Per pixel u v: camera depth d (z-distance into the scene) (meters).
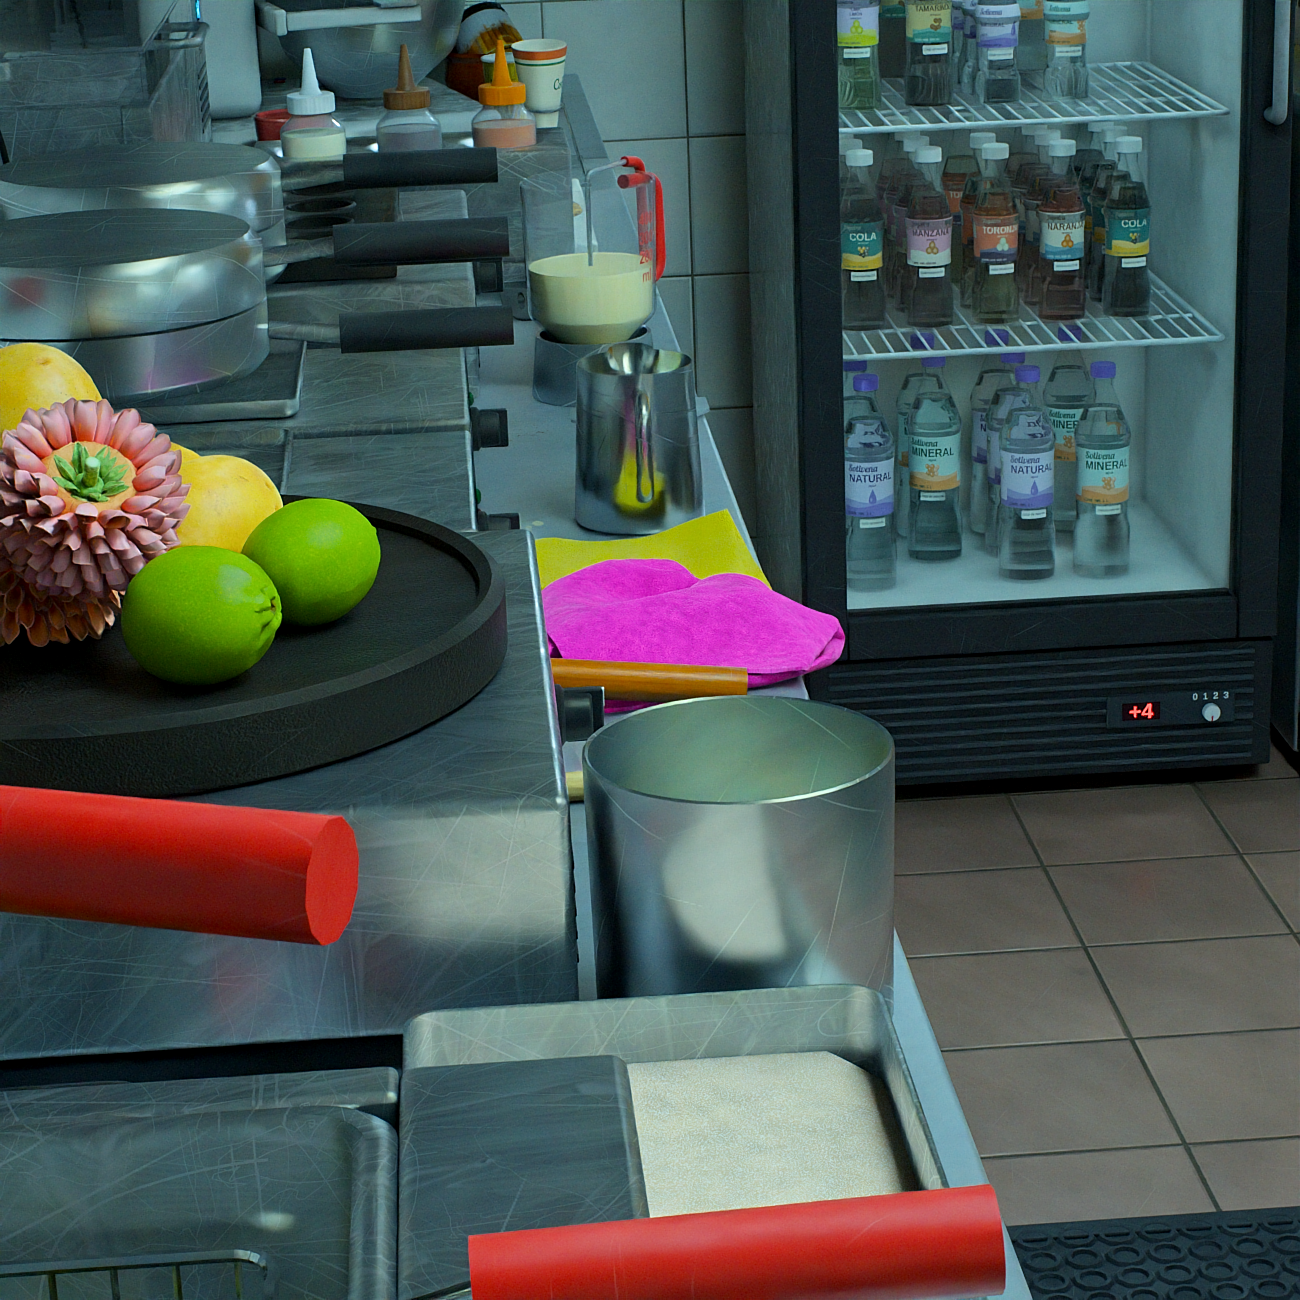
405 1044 1.250
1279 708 4.177
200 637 1.337
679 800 1.276
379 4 3.613
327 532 1.418
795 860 1.283
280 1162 0.842
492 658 1.439
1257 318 3.866
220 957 1.310
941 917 3.718
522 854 1.305
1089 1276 2.900
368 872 1.303
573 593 1.884
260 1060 1.355
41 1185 0.839
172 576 1.342
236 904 0.465
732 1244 0.662
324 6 3.656
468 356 2.418
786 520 4.110
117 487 1.371
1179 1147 3.140
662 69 4.357
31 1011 1.312
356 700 1.345
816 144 3.758
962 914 3.724
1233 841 3.912
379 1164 0.813
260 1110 0.845
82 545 1.355
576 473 2.138
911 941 3.654
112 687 1.372
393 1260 0.770
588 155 3.653
